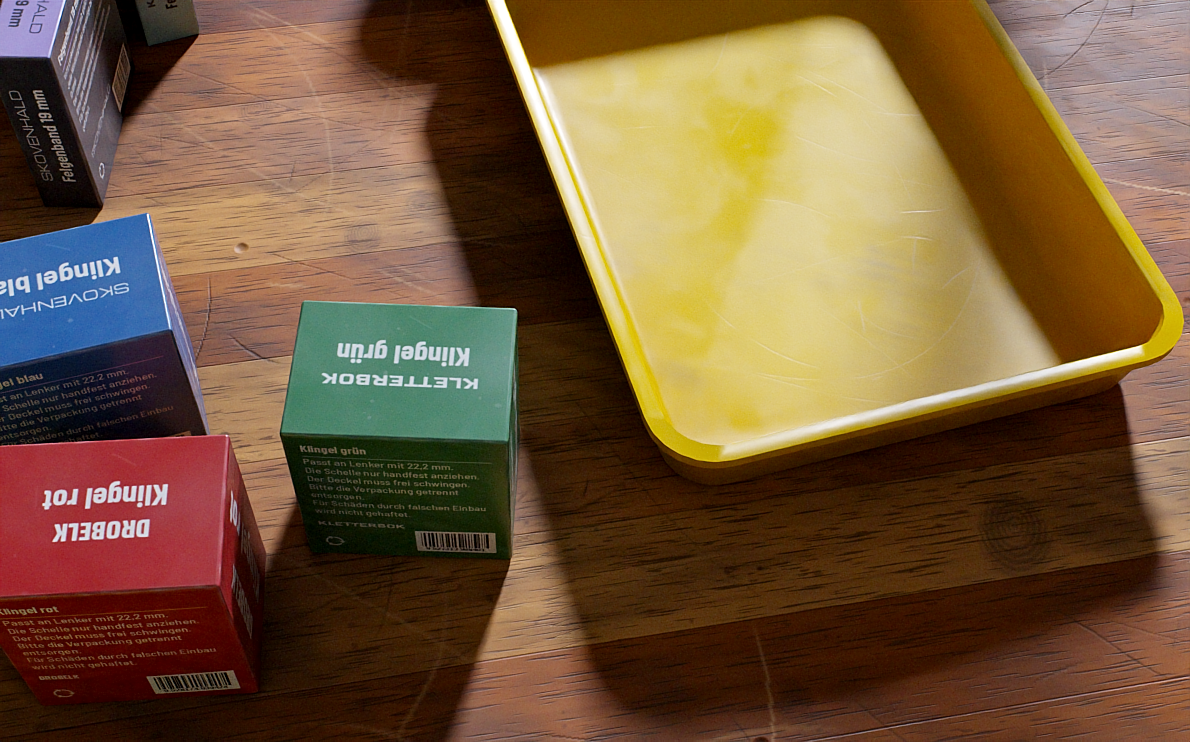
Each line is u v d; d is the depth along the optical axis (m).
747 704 0.459
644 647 0.469
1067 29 0.634
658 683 0.462
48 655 0.423
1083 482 0.507
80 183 0.551
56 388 0.450
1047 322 0.542
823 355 0.531
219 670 0.440
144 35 0.607
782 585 0.482
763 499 0.500
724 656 0.468
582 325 0.539
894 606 0.479
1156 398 0.528
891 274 0.553
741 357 0.530
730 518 0.495
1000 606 0.480
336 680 0.459
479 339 0.447
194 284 0.544
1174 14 0.641
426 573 0.481
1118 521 0.499
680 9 0.630
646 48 0.616
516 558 0.485
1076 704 0.462
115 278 0.456
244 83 0.602
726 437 0.510
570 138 0.587
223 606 0.408
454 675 0.461
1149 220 0.575
